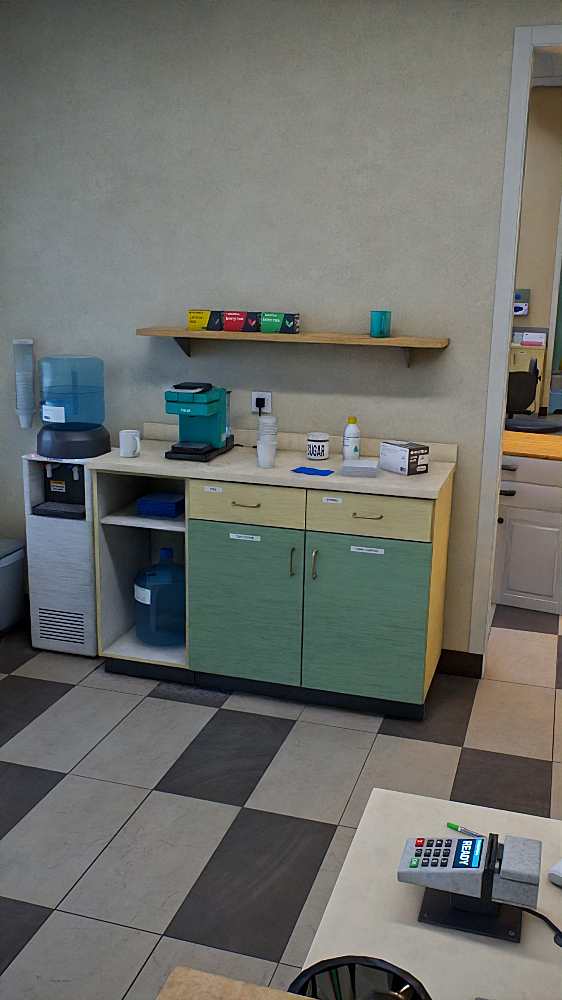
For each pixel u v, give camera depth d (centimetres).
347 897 136.7
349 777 310.1
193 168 373.6
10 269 407.7
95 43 373.7
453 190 346.8
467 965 123.8
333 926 130.7
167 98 370.2
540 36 326.2
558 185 1041.3
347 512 333.1
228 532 348.6
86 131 383.2
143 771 311.3
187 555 358.1
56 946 230.7
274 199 367.0
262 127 362.0
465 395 362.7
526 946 127.5
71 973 222.0
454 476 371.3
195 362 392.4
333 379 376.6
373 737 337.0
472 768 317.3
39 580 396.2
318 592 343.5
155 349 396.3
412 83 342.5
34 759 317.5
